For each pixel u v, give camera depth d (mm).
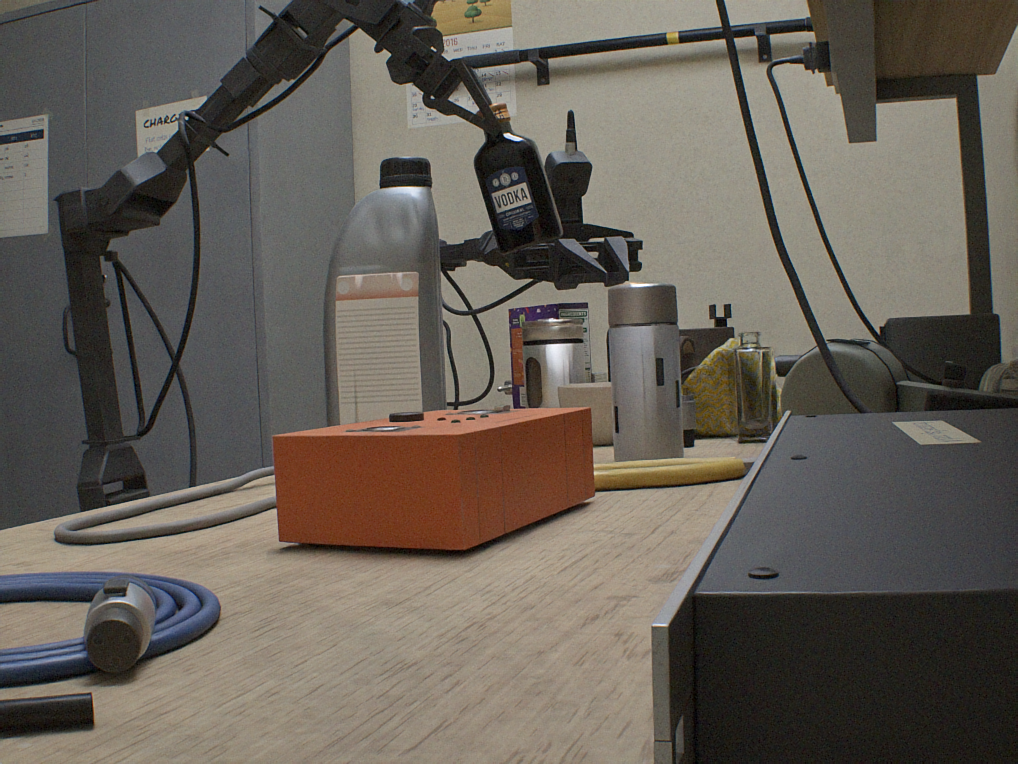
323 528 505
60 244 2525
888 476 341
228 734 258
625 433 796
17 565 486
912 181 2389
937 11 1170
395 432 499
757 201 2498
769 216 760
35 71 2540
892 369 772
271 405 2367
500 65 2626
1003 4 1139
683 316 2560
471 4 2696
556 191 1249
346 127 2751
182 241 2416
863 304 2432
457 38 2710
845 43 990
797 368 753
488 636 343
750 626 199
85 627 315
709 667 201
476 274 2714
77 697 263
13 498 2596
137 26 2443
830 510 283
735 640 199
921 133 2378
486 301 2708
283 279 2435
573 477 592
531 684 291
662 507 589
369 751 245
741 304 2517
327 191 2645
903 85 1500
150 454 2460
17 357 2577
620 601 380
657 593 389
